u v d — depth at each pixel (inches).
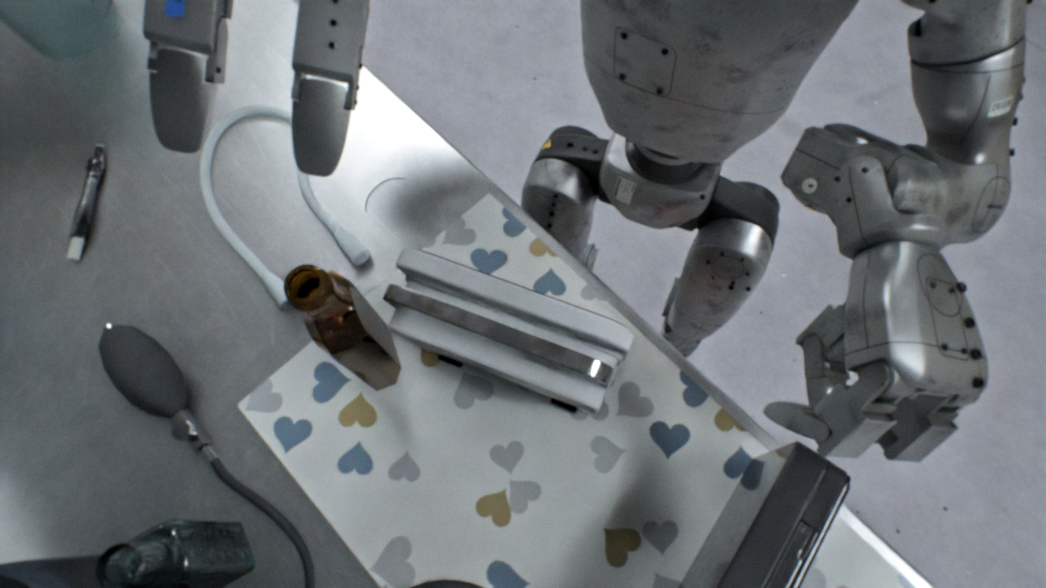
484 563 17.96
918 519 50.38
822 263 58.68
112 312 21.07
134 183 22.90
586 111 65.40
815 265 58.62
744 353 55.69
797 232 59.90
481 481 18.79
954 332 13.26
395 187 22.62
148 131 23.73
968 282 57.71
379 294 21.04
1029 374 54.49
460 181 22.65
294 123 10.77
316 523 18.51
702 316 33.94
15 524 18.66
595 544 18.09
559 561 17.94
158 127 10.48
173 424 18.84
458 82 67.09
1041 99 64.91
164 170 23.08
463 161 22.96
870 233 14.04
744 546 14.19
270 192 22.65
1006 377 54.43
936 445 14.58
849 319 13.65
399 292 15.45
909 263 13.43
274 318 20.88
